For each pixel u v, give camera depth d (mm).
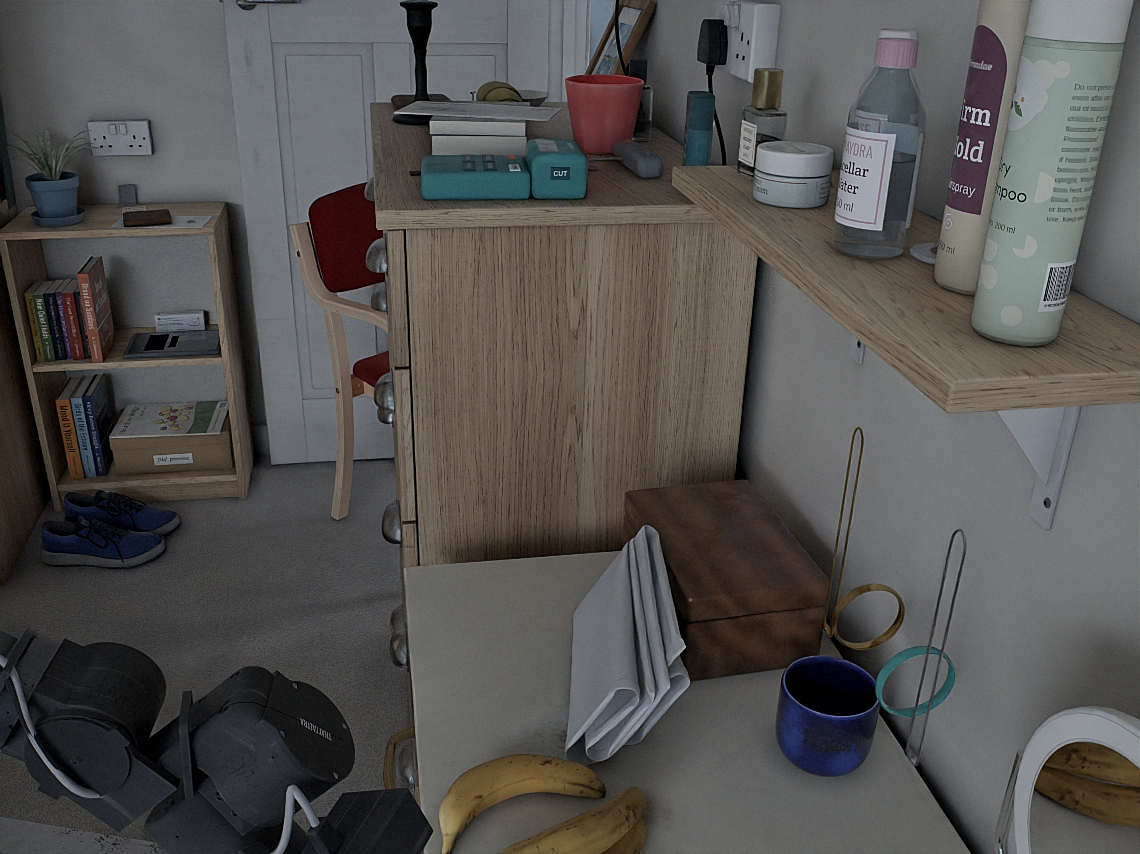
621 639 944
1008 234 583
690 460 1353
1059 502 738
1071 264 585
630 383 1290
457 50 2656
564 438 1306
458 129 1421
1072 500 724
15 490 2580
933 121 876
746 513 1142
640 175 1314
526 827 863
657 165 1308
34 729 488
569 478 1332
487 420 1277
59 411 2696
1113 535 684
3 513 2490
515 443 1297
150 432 2783
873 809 889
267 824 529
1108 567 690
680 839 855
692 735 968
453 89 2691
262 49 2565
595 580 1196
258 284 2810
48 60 2576
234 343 2799
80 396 2715
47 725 491
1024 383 561
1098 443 694
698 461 1356
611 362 1274
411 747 1722
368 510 2832
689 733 970
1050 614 755
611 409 1301
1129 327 639
